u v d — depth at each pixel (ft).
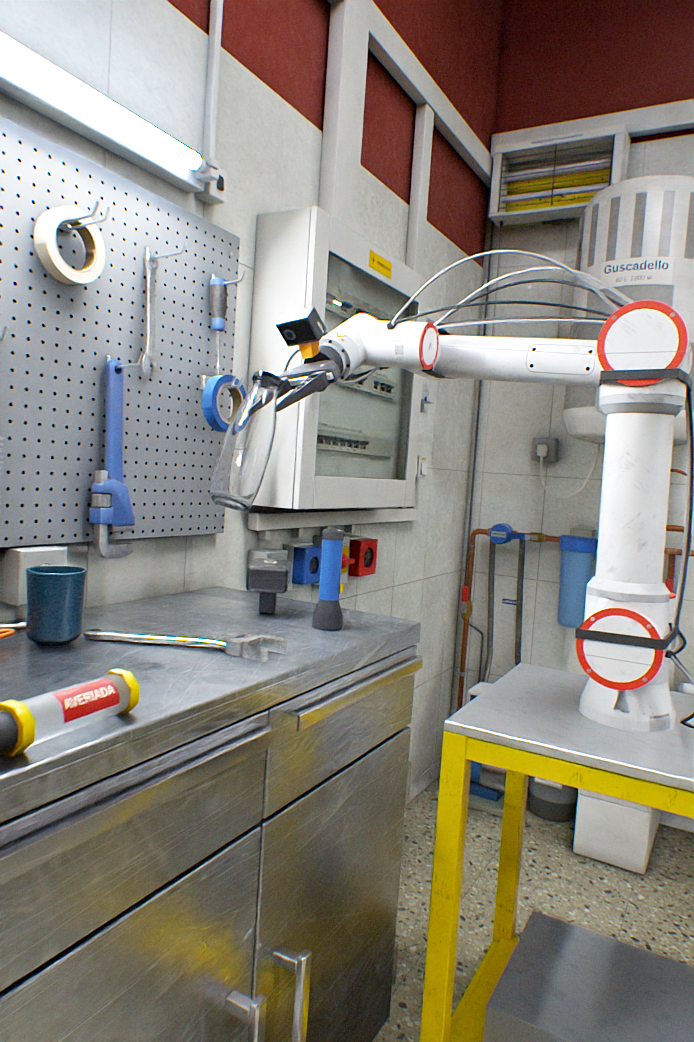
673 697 4.321
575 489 8.769
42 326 3.626
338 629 3.972
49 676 2.818
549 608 8.962
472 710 3.827
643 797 3.196
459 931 6.076
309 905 3.489
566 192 8.445
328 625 3.940
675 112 7.999
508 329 9.131
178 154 4.127
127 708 2.426
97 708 2.289
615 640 3.294
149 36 4.166
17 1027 2.059
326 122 5.762
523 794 4.819
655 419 3.257
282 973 3.324
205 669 3.054
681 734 3.668
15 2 3.442
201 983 2.795
